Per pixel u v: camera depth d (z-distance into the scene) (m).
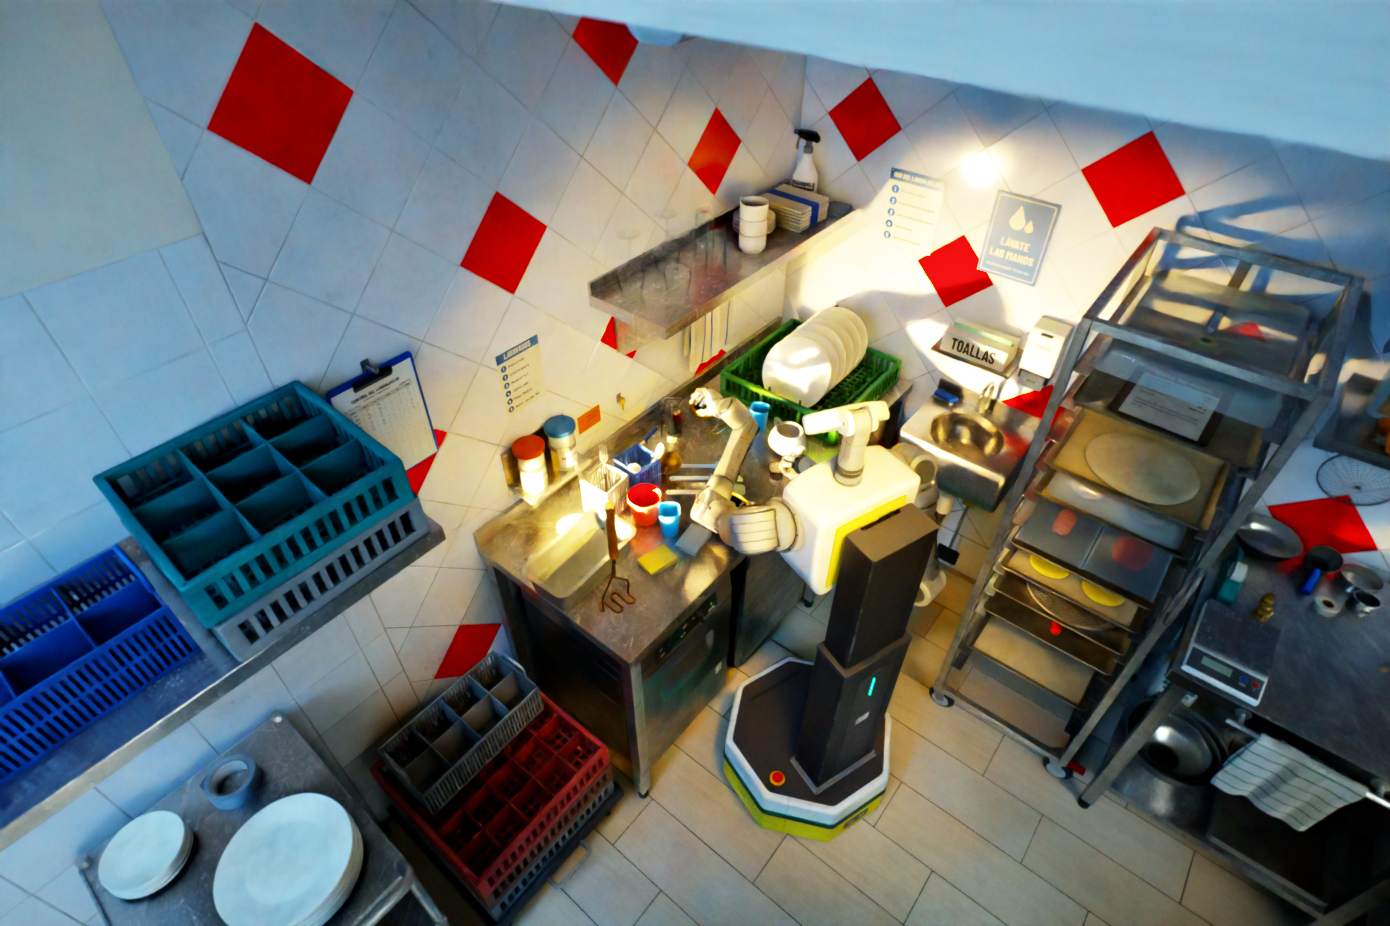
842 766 2.270
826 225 2.505
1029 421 2.648
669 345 2.598
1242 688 1.855
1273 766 1.818
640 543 2.241
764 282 2.929
